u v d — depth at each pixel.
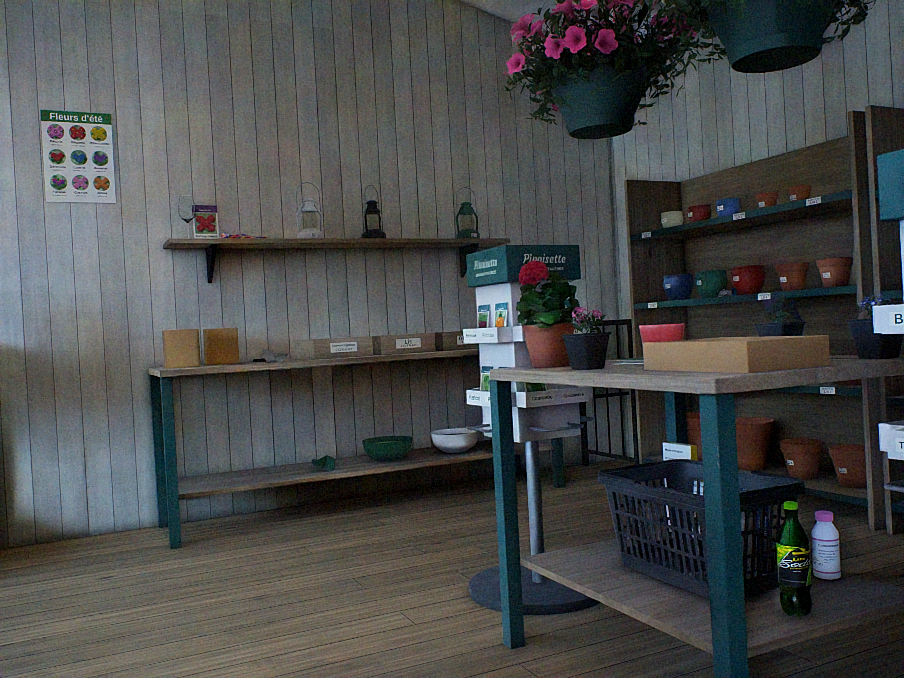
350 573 2.917
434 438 4.187
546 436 2.508
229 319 4.026
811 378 1.525
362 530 3.551
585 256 4.957
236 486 3.565
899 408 3.057
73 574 3.102
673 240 4.458
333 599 2.638
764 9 1.570
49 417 3.672
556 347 2.067
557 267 2.512
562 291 2.104
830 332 3.661
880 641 2.071
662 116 4.605
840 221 3.584
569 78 2.118
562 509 3.745
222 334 3.807
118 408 3.798
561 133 4.897
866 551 2.843
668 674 1.946
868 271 3.106
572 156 4.929
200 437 3.956
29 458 3.635
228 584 2.865
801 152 3.752
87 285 3.750
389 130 4.414
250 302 4.073
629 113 2.148
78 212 3.739
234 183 4.049
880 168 1.316
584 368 1.886
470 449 4.285
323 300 4.236
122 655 2.256
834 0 1.593
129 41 3.848
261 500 4.079
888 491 3.032
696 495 1.726
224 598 2.710
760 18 1.581
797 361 1.552
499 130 4.712
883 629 2.147
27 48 3.661
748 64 1.681
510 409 2.159
